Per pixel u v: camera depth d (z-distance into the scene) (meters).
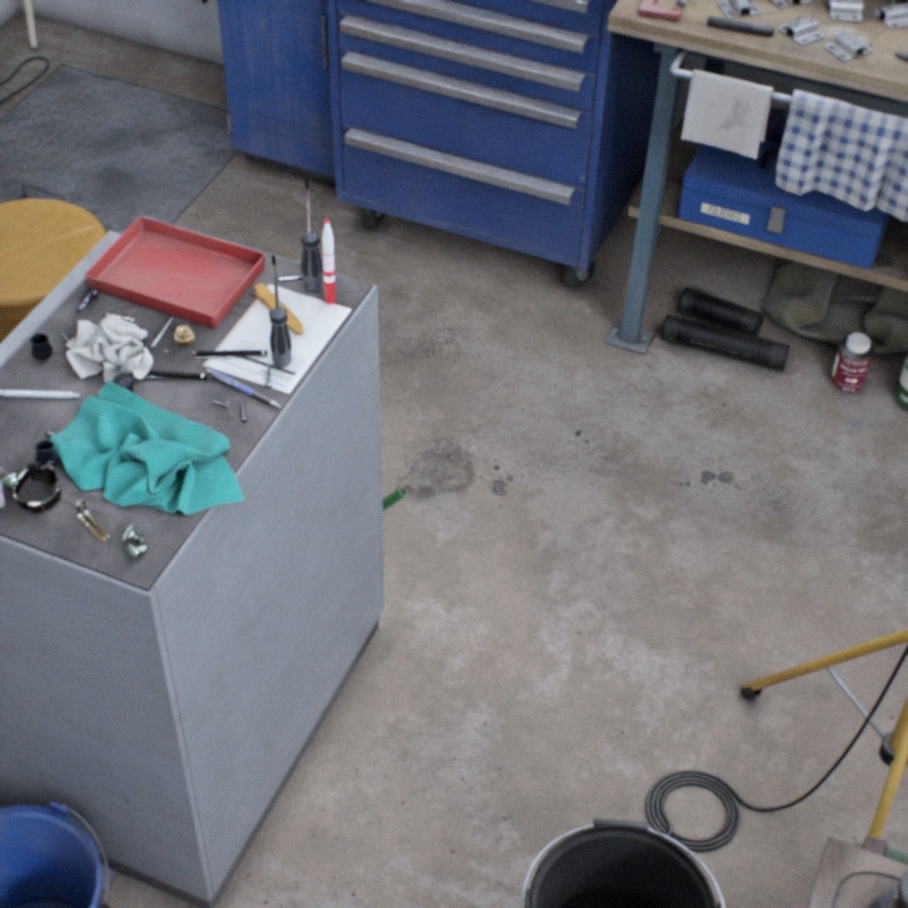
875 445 3.464
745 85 2.997
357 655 3.009
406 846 2.748
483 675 3.011
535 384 3.592
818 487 3.372
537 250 3.711
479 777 2.849
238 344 2.359
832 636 3.087
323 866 2.719
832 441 3.472
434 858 2.732
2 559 2.118
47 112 4.354
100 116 4.343
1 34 4.642
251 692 2.486
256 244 3.947
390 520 3.291
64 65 4.528
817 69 2.981
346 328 2.394
